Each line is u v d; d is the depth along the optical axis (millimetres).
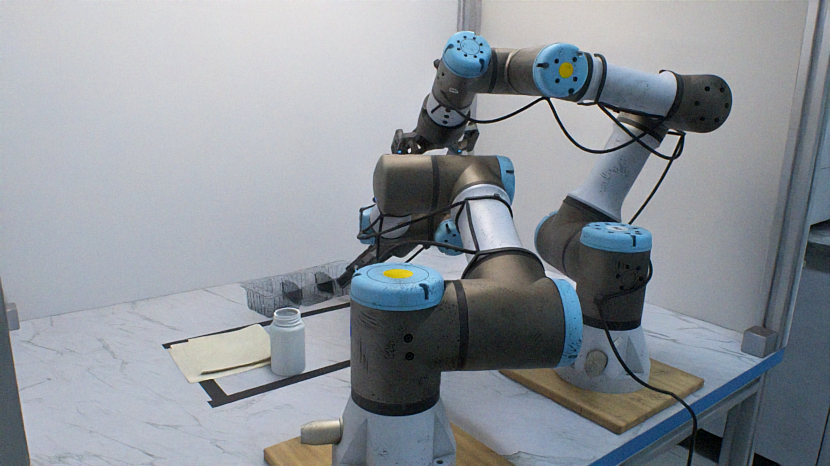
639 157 864
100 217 1026
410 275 567
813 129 857
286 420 719
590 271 775
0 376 284
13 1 884
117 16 975
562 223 884
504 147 1399
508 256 610
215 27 1076
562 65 698
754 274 989
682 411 769
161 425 699
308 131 1235
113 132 1010
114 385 787
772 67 924
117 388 780
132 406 738
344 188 1318
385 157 749
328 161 1279
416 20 1339
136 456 639
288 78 1183
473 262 623
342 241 1344
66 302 1020
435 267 1346
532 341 558
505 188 752
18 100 916
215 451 653
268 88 1162
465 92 824
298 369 830
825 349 1787
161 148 1064
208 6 1060
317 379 822
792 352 1863
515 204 1395
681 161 1064
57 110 952
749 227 985
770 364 938
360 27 1257
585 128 1215
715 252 1037
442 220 960
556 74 699
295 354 822
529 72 728
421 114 912
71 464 621
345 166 1307
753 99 953
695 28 1011
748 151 971
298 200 1255
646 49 1087
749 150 969
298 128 1219
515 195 1391
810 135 861
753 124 959
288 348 815
